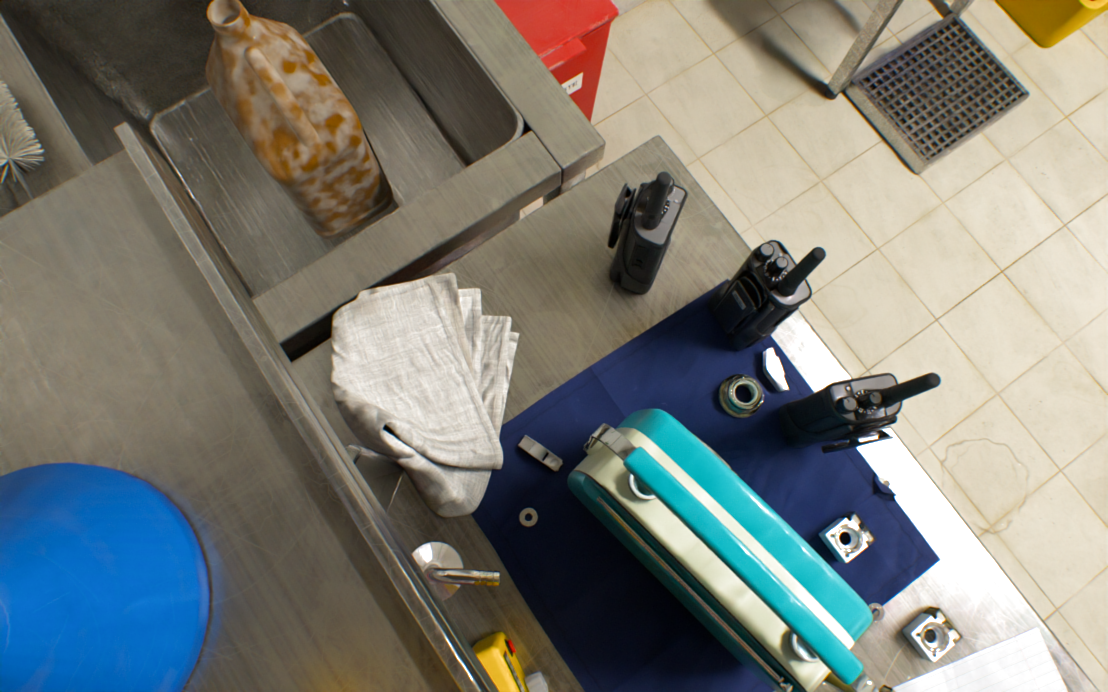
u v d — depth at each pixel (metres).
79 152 0.691
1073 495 1.496
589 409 0.643
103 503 0.247
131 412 0.275
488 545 0.614
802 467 0.636
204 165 1.006
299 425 0.264
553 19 1.204
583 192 0.693
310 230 0.987
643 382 0.650
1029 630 0.608
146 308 0.285
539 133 0.706
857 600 0.460
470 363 0.643
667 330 0.662
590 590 0.606
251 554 0.264
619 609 0.604
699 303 0.669
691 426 0.642
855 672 0.408
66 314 0.283
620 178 0.697
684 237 0.684
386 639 0.258
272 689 0.254
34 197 0.646
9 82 0.705
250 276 0.970
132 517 0.249
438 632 0.248
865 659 0.600
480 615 0.601
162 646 0.240
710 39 1.730
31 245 0.290
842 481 0.634
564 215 0.687
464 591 0.605
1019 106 1.710
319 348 0.651
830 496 0.630
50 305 0.284
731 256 0.681
